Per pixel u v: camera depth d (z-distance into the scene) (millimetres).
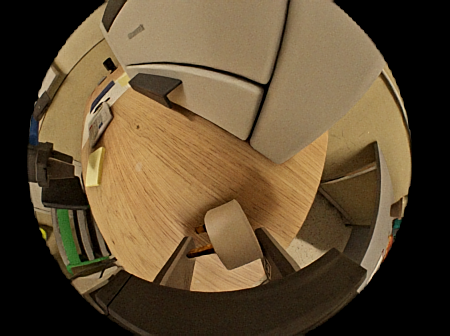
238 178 117
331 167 473
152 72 93
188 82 81
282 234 93
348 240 437
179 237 99
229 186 115
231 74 60
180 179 120
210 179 118
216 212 68
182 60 61
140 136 145
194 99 100
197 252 54
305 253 558
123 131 154
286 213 100
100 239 535
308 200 101
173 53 57
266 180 114
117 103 194
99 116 164
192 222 104
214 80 64
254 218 102
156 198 114
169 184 119
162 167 126
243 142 130
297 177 112
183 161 127
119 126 160
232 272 82
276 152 91
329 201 686
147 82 90
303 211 98
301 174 112
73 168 67
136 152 136
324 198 706
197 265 86
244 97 63
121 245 90
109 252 563
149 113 159
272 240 54
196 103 105
